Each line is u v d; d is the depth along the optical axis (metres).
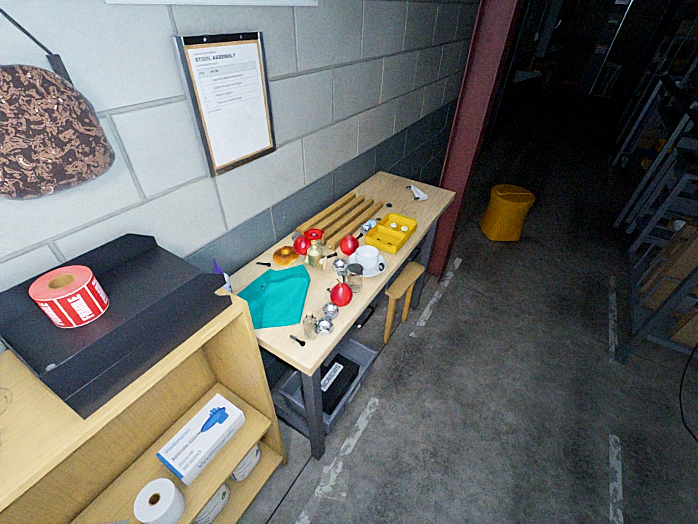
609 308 2.290
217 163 0.913
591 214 3.328
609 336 2.093
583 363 1.927
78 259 0.685
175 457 0.998
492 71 1.603
